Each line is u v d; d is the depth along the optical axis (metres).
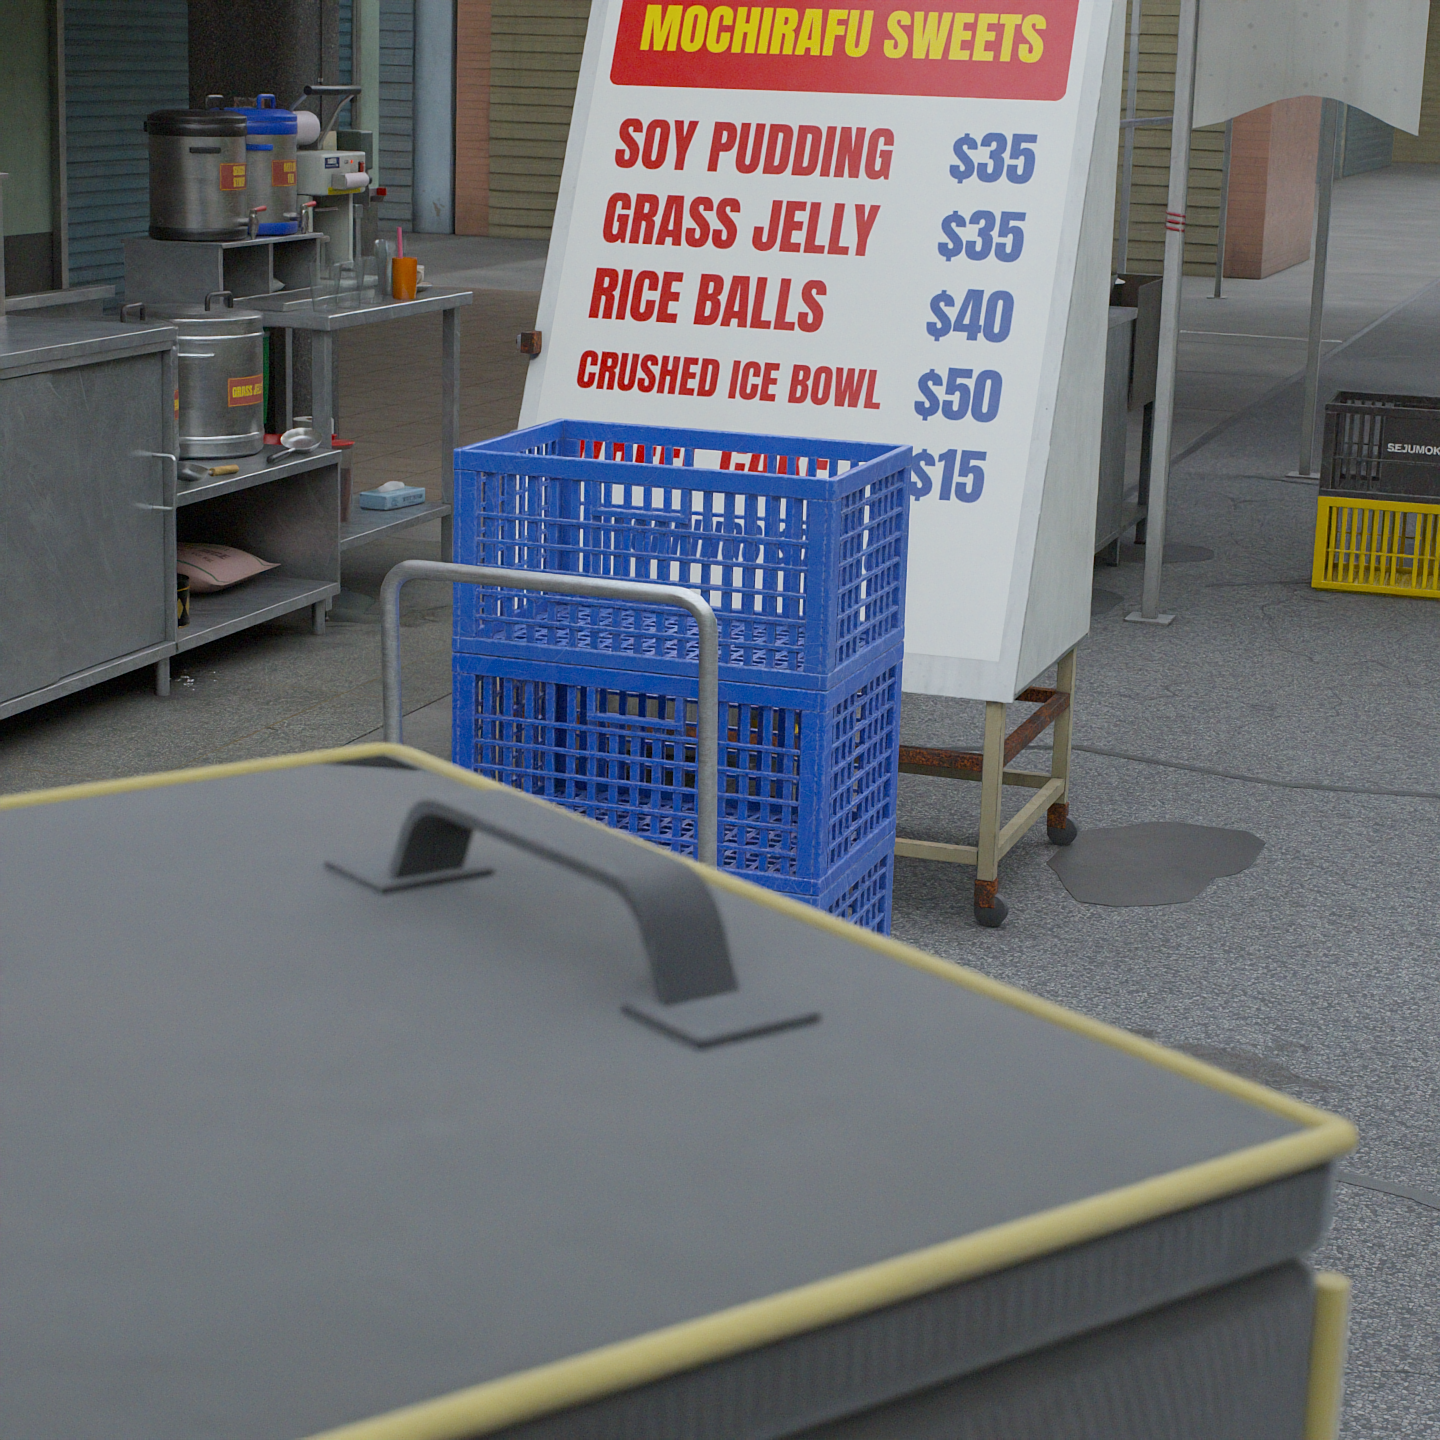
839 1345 0.584
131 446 6.245
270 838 0.888
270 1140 0.646
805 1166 0.643
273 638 7.159
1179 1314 0.658
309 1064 0.695
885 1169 0.643
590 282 5.249
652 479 3.587
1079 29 5.053
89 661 6.174
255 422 6.993
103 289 7.223
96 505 6.133
